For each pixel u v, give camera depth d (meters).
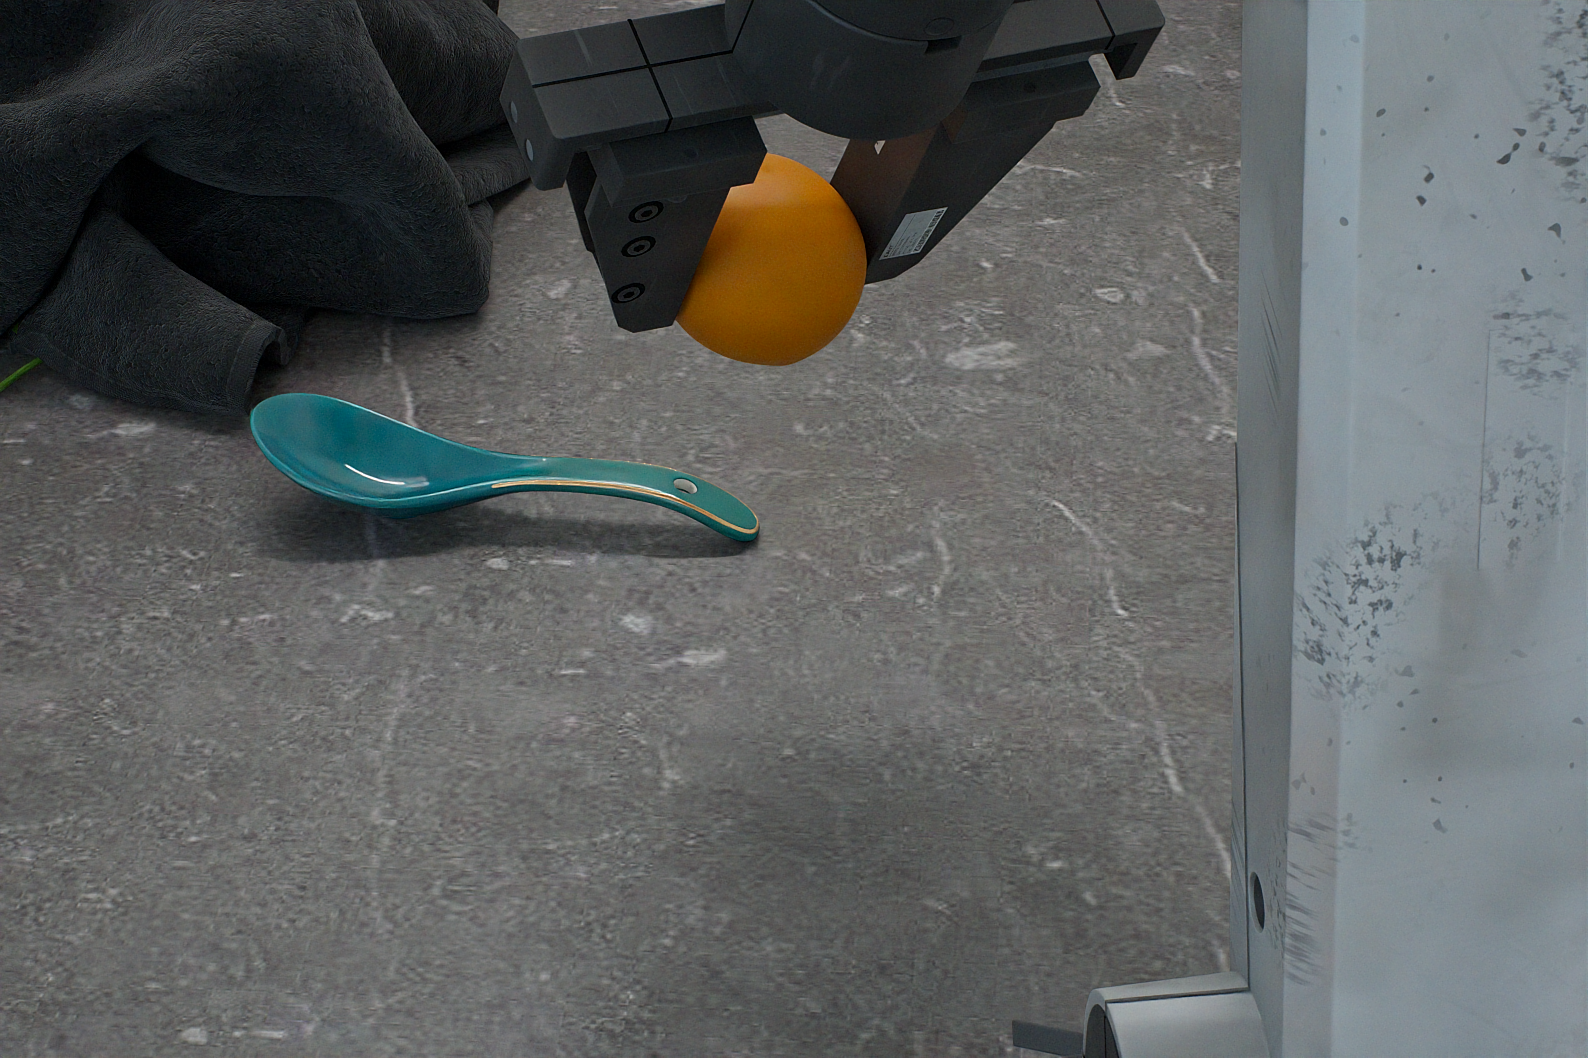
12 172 1.024
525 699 0.914
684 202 0.804
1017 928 0.833
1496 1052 0.458
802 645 0.932
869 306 1.084
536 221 1.133
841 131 0.773
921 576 0.959
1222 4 1.263
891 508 0.988
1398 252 0.411
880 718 0.904
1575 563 0.430
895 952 0.827
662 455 1.013
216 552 0.974
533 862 0.857
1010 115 0.810
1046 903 0.841
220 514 0.991
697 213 0.810
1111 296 1.086
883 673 0.921
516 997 0.816
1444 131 0.406
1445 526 0.426
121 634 0.942
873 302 1.086
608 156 0.775
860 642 0.933
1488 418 0.421
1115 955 0.825
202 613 0.949
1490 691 0.436
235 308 1.028
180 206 1.082
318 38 1.025
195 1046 0.803
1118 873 0.850
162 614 0.949
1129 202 1.138
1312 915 0.449
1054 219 1.129
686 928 0.835
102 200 1.049
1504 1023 0.456
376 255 1.070
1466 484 0.424
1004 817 0.869
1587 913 0.451
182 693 0.919
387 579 0.962
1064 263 1.104
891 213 0.849
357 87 1.029
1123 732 0.898
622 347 1.065
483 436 1.023
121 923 0.840
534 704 0.912
